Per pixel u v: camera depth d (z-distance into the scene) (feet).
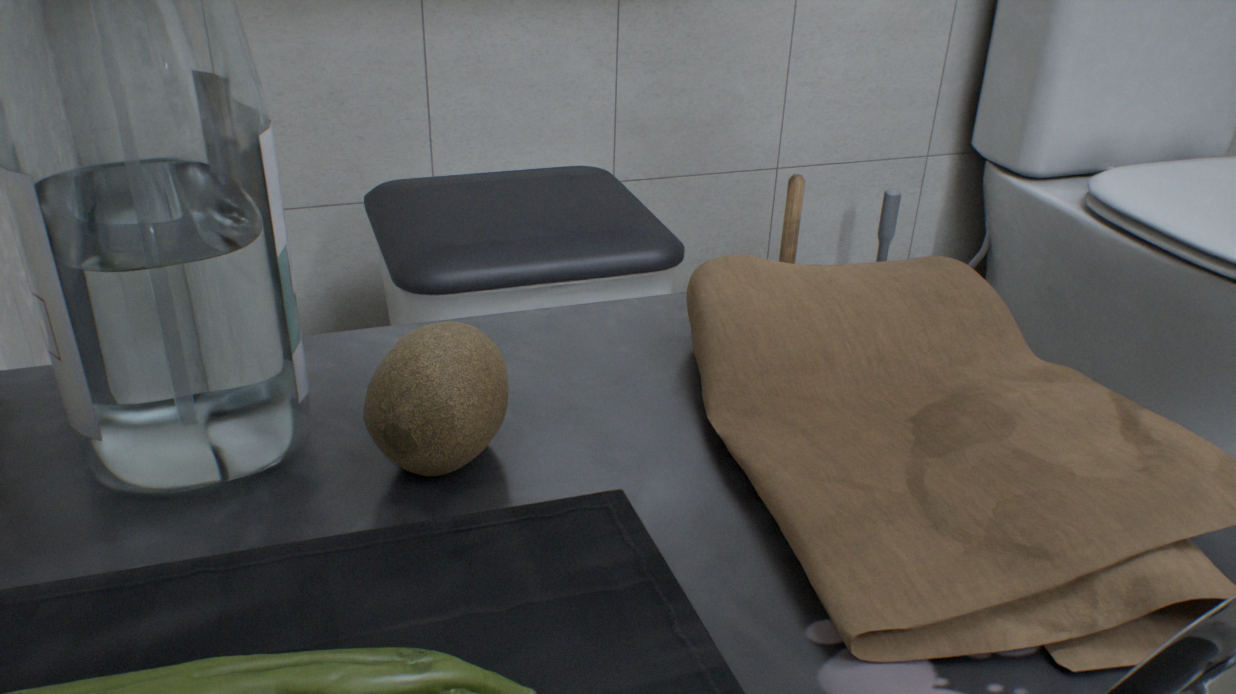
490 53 4.596
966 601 0.901
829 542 0.950
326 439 1.163
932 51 5.241
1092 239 4.713
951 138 5.533
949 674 0.879
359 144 4.625
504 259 3.725
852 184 5.493
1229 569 1.005
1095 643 0.900
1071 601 0.917
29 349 2.980
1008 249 5.426
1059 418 1.125
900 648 0.892
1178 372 4.585
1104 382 5.043
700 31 4.831
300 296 4.897
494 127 4.768
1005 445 1.099
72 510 1.043
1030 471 1.047
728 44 4.903
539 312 1.448
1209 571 0.910
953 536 0.956
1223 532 1.055
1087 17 4.704
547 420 1.208
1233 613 0.680
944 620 0.915
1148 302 4.528
